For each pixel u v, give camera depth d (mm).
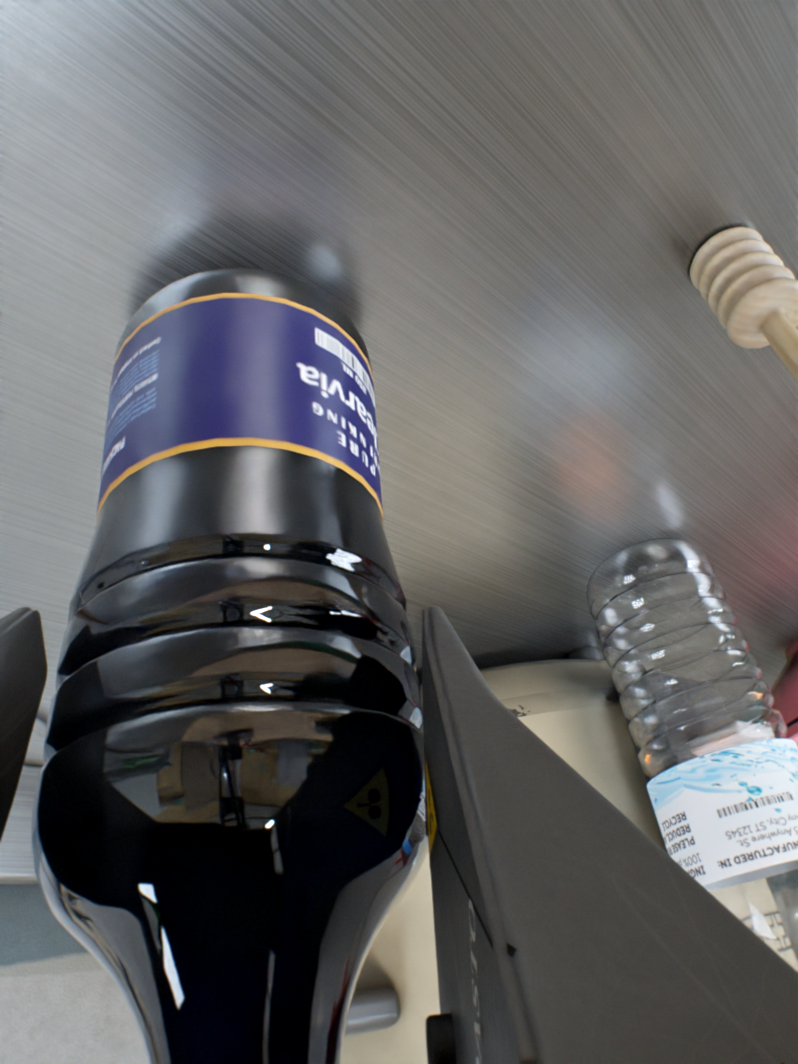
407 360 187
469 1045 58
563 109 139
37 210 137
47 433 185
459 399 202
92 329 162
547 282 174
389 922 264
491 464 228
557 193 155
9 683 94
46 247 144
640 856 54
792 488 273
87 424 185
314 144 137
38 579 237
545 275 172
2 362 164
